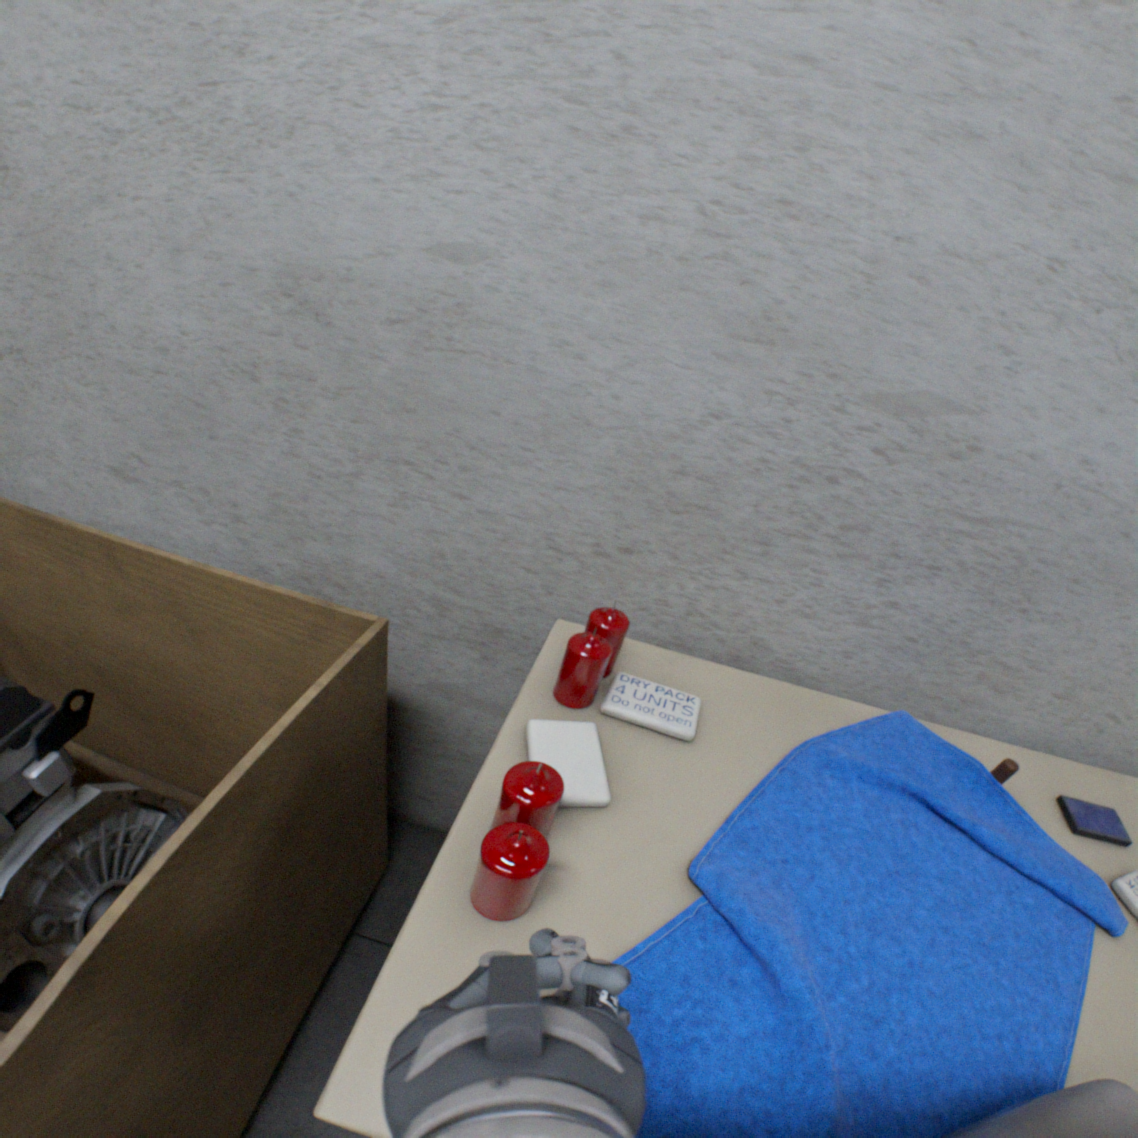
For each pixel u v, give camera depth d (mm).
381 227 570
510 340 624
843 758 643
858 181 472
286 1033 753
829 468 645
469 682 963
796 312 555
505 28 434
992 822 617
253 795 495
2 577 802
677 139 479
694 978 405
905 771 665
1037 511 623
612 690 654
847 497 661
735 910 440
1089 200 430
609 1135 107
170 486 833
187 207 576
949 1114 332
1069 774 737
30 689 1001
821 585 736
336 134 514
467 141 506
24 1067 248
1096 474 583
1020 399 558
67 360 727
